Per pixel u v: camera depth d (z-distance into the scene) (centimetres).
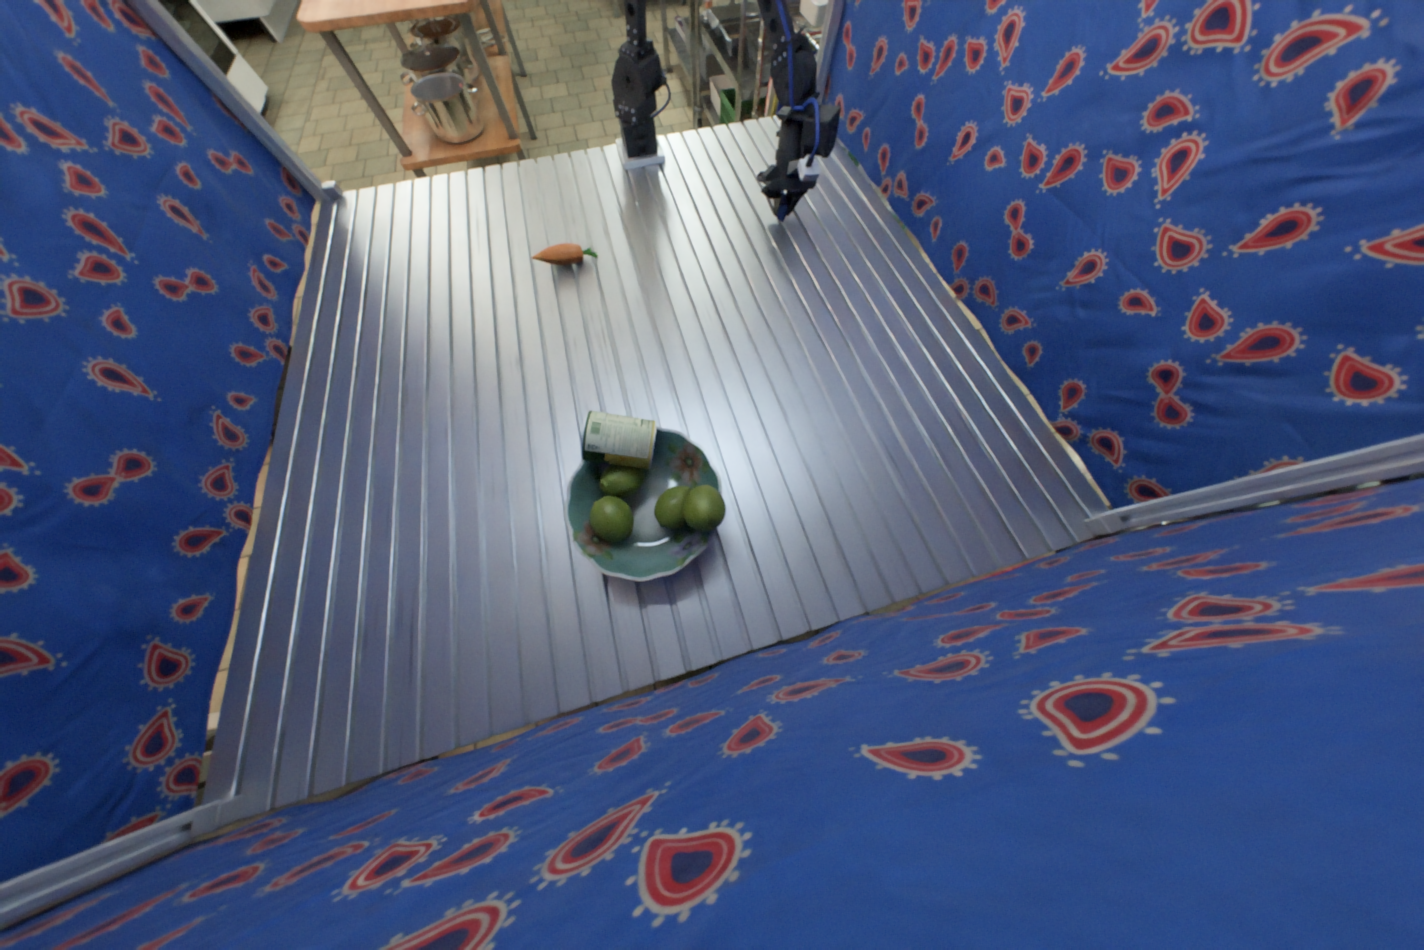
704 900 10.7
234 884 24.8
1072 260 56.0
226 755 47.3
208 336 60.3
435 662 51.2
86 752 39.1
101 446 45.8
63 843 36.4
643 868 13.2
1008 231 63.6
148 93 60.9
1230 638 15.3
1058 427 63.7
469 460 63.2
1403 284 32.6
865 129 90.3
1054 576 40.2
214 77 69.9
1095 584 31.4
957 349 71.5
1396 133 31.3
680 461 59.7
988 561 55.9
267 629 53.8
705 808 15.6
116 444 47.1
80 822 37.6
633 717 37.7
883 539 57.3
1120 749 11.6
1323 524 28.2
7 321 41.1
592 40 303.7
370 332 74.6
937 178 74.6
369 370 70.9
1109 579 31.6
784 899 9.6
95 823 38.4
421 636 52.8
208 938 18.0
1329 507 32.0
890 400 67.1
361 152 244.7
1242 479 43.0
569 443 64.3
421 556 57.0
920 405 66.7
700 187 91.8
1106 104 47.8
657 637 52.2
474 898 14.7
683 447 58.3
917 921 7.9
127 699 42.8
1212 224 41.9
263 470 155.3
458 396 68.4
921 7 68.6
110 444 46.6
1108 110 47.8
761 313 77.1
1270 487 41.2
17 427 40.2
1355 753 8.9
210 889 25.0
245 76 252.7
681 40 254.6
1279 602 18.2
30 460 40.4
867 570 55.5
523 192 93.6
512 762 33.4
